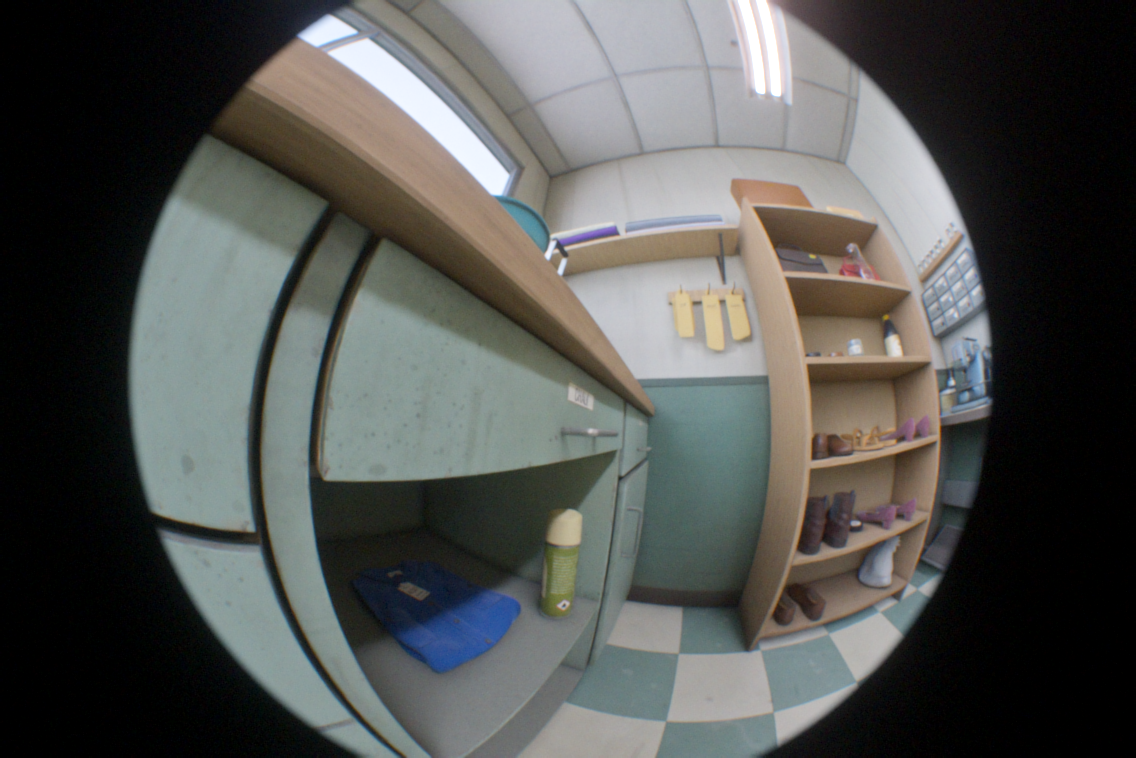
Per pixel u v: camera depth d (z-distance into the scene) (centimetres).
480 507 55.6
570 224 138.6
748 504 67.4
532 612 33.0
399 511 56.8
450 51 41.7
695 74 50.9
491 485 55.7
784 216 57.7
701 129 92.7
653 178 120.0
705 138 99.1
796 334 49.3
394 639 16.4
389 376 7.9
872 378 44.8
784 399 59.1
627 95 81.9
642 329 103.6
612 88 78.3
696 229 81.0
